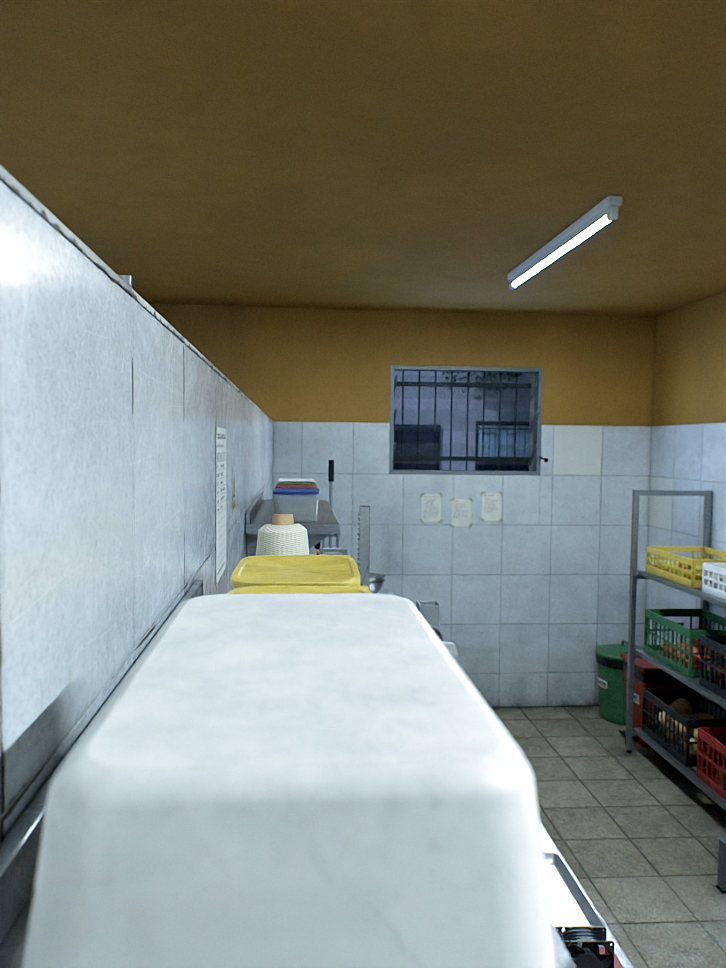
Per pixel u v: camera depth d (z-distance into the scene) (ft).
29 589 1.469
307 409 16.425
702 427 14.931
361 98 6.443
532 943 0.787
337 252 11.568
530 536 16.972
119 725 0.899
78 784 0.768
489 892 0.775
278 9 5.158
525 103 6.510
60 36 5.552
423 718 0.931
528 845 0.799
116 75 6.113
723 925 9.495
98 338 1.967
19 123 7.068
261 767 0.787
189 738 0.861
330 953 0.760
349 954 0.761
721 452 14.267
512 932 0.778
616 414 16.990
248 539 7.874
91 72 6.073
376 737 0.869
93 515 1.925
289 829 0.762
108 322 2.070
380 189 8.706
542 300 15.198
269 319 16.250
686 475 15.526
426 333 16.541
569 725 16.094
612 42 5.538
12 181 1.374
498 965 0.772
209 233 10.618
